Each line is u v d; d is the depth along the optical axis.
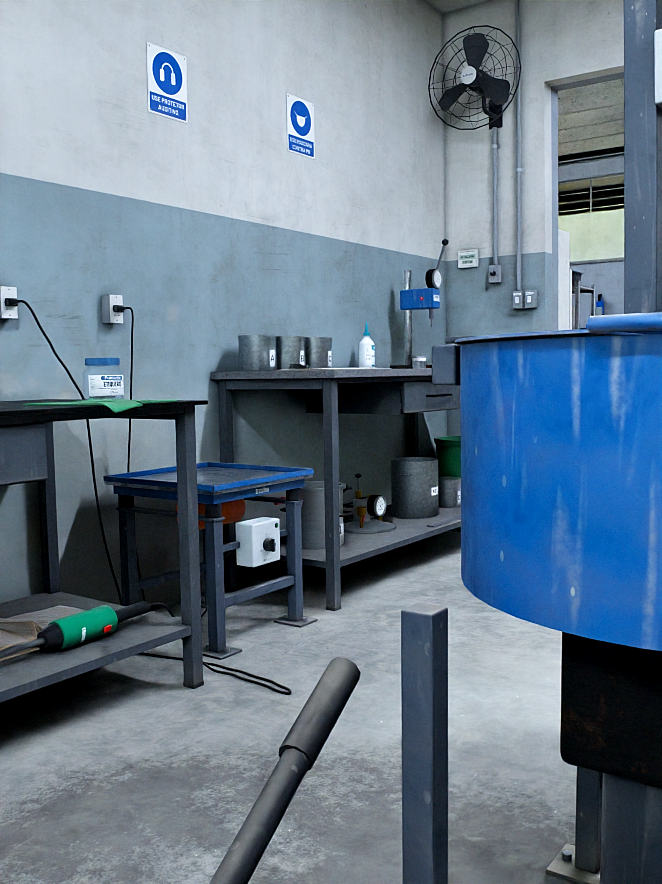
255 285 3.573
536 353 0.857
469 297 4.851
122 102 2.961
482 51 4.423
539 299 4.610
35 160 2.685
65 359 2.809
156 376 3.139
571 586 0.839
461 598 3.266
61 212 2.774
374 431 4.361
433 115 4.754
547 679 2.390
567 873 1.442
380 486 4.425
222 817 1.669
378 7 4.264
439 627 0.934
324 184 3.943
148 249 3.086
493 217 4.696
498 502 0.924
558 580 0.850
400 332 4.537
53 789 1.789
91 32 2.840
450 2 4.651
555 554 0.851
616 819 1.062
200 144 3.280
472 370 0.977
